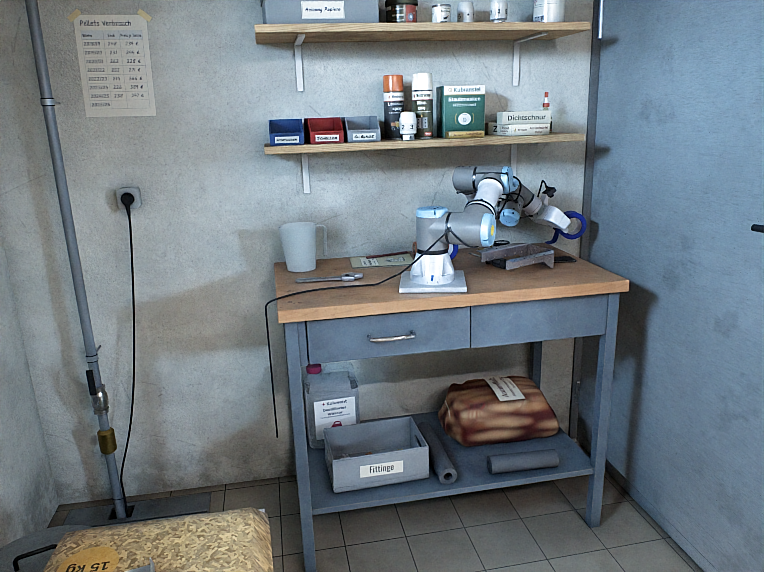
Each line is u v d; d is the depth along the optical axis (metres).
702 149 1.605
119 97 1.841
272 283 2.087
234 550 0.947
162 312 2.043
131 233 1.897
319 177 2.020
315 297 1.642
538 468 1.893
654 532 1.915
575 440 2.471
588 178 2.189
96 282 1.976
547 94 1.999
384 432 2.014
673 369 1.803
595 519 1.942
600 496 1.920
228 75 1.883
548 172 2.165
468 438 2.027
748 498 1.538
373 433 2.006
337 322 1.594
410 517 2.035
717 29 1.512
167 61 1.839
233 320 2.096
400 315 1.622
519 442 2.063
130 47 1.809
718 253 1.579
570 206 2.216
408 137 1.820
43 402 2.049
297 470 1.692
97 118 1.846
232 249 2.030
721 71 1.512
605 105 2.047
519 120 1.891
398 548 1.891
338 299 1.617
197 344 2.095
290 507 2.109
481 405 2.038
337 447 1.990
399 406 2.307
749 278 1.480
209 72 1.870
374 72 1.962
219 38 1.849
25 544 1.430
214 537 0.977
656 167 1.805
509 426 2.038
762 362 1.460
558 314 1.719
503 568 1.790
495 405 2.037
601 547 1.860
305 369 2.195
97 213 1.920
